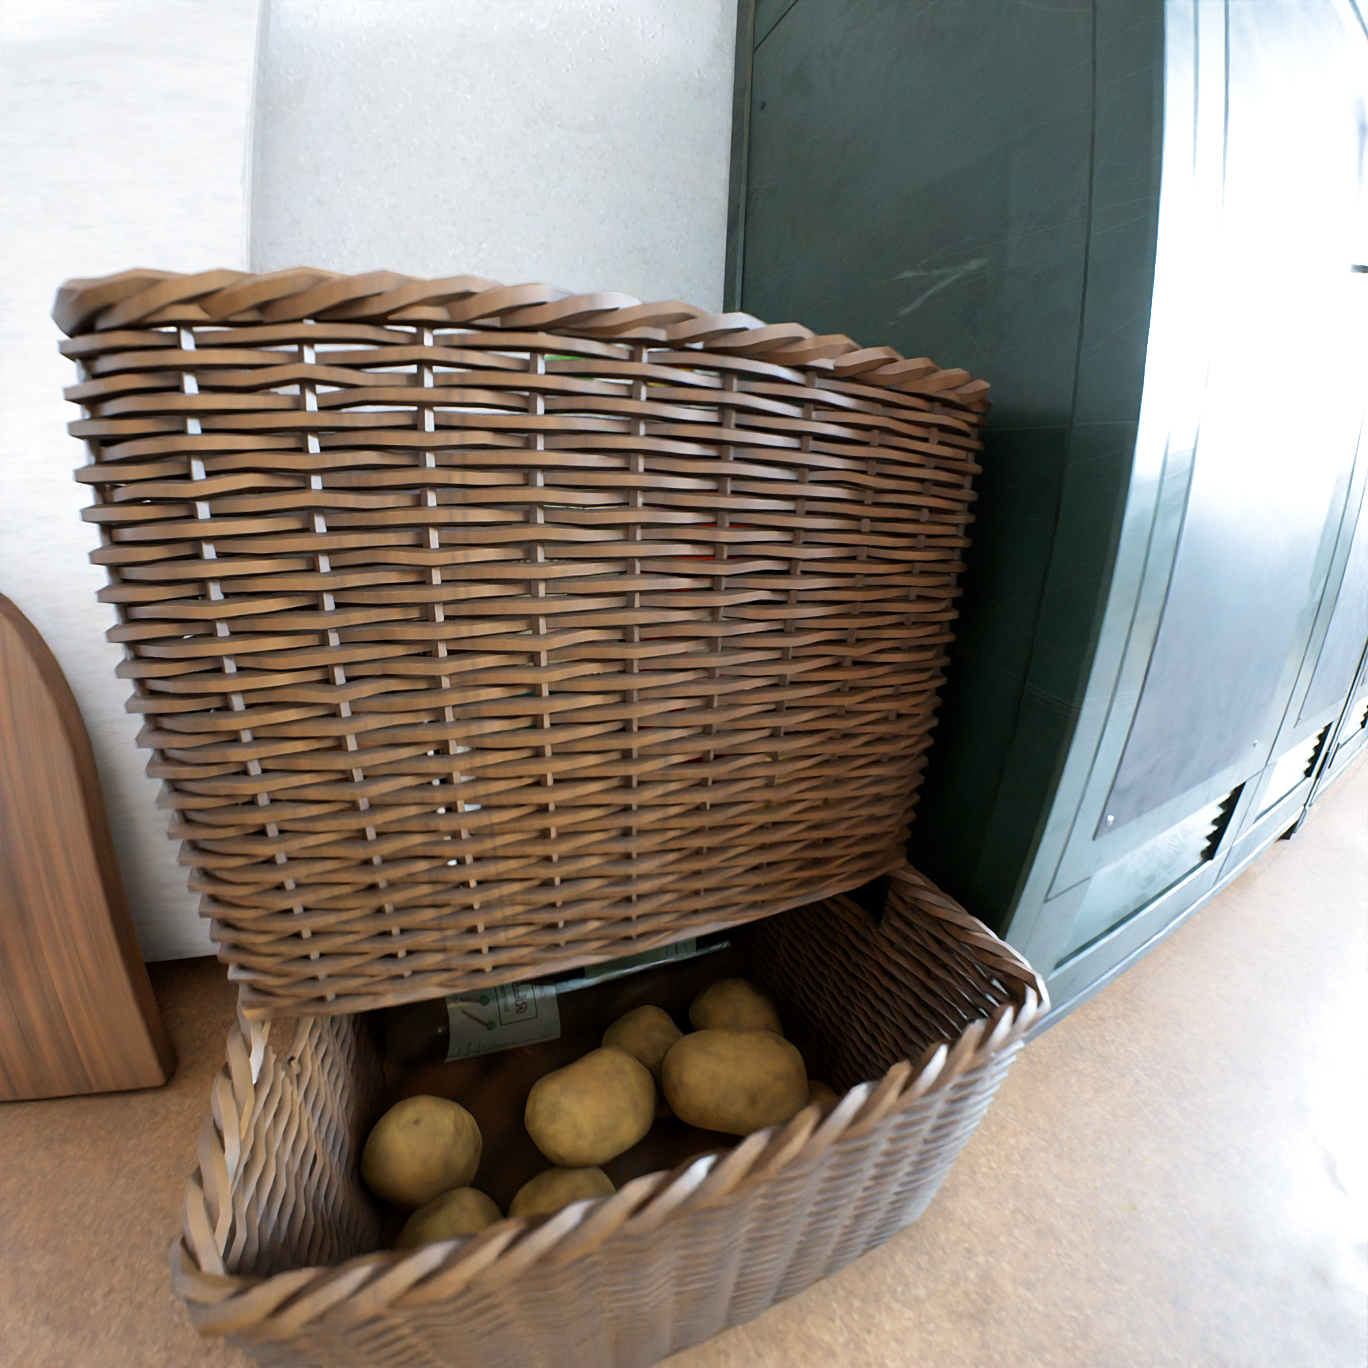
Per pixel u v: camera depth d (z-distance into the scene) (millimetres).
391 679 147
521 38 317
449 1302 107
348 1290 95
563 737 171
